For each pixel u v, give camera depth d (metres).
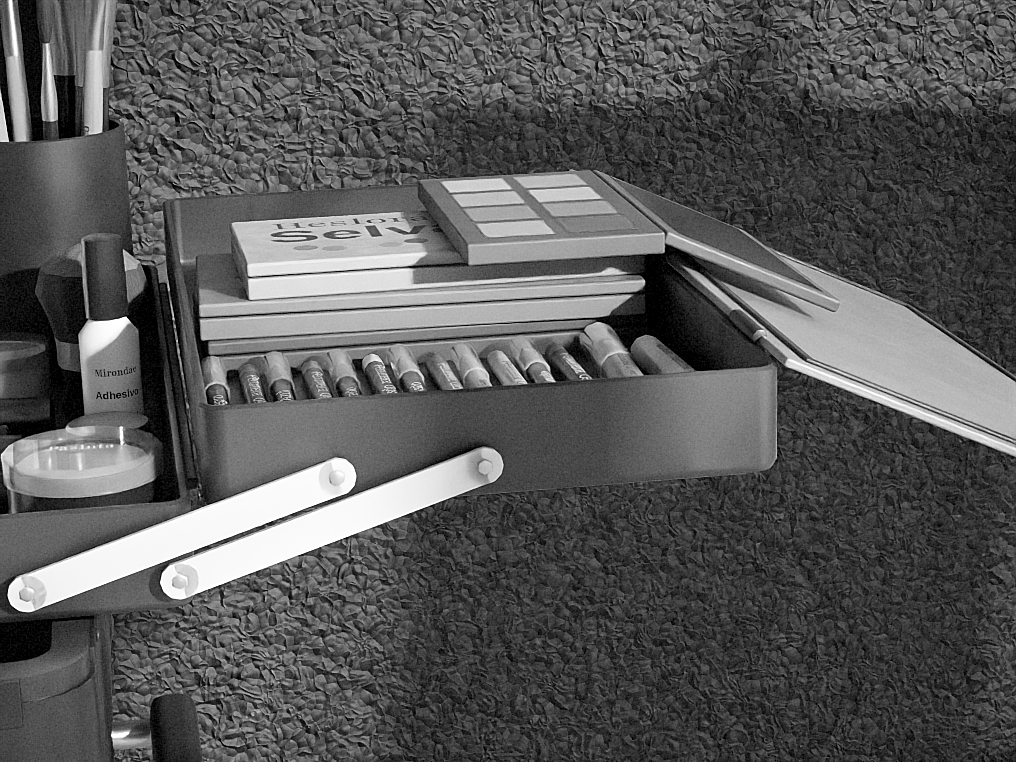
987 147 1.604
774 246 1.588
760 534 1.640
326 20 1.484
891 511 1.657
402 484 0.722
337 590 1.582
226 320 0.862
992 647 1.702
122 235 0.978
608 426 0.734
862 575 1.665
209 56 1.474
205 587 0.720
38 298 0.909
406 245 0.883
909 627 1.683
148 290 1.046
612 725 1.652
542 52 1.520
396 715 1.614
